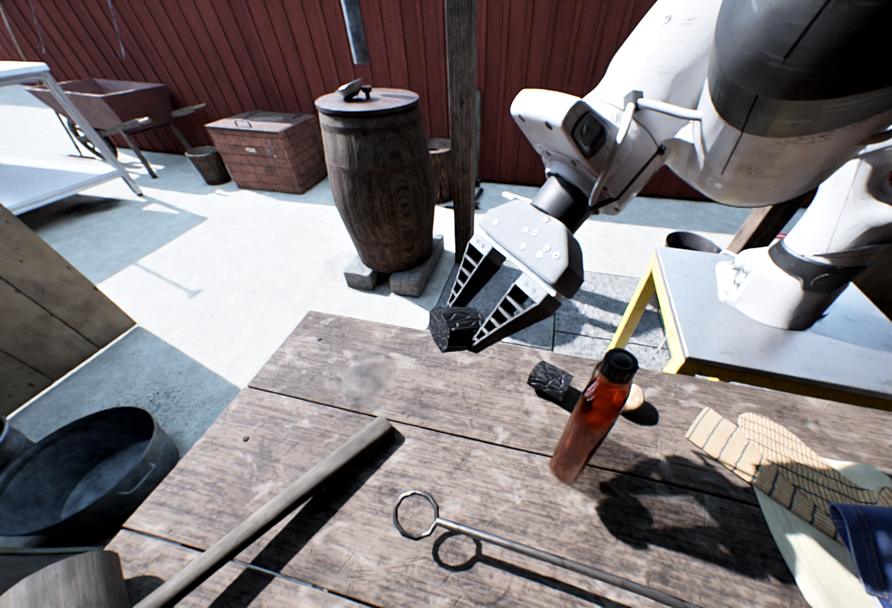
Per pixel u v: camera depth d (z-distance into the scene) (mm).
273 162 2780
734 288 710
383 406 510
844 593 346
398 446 464
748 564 366
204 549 381
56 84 2404
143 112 3014
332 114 1348
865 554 353
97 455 1230
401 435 476
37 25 2913
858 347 606
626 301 1862
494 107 2629
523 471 437
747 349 604
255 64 2847
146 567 372
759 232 1573
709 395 516
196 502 416
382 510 405
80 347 1555
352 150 1399
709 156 221
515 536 384
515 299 294
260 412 505
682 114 214
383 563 367
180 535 392
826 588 345
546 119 217
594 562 366
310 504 411
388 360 575
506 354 581
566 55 2304
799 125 160
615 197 253
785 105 151
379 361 573
